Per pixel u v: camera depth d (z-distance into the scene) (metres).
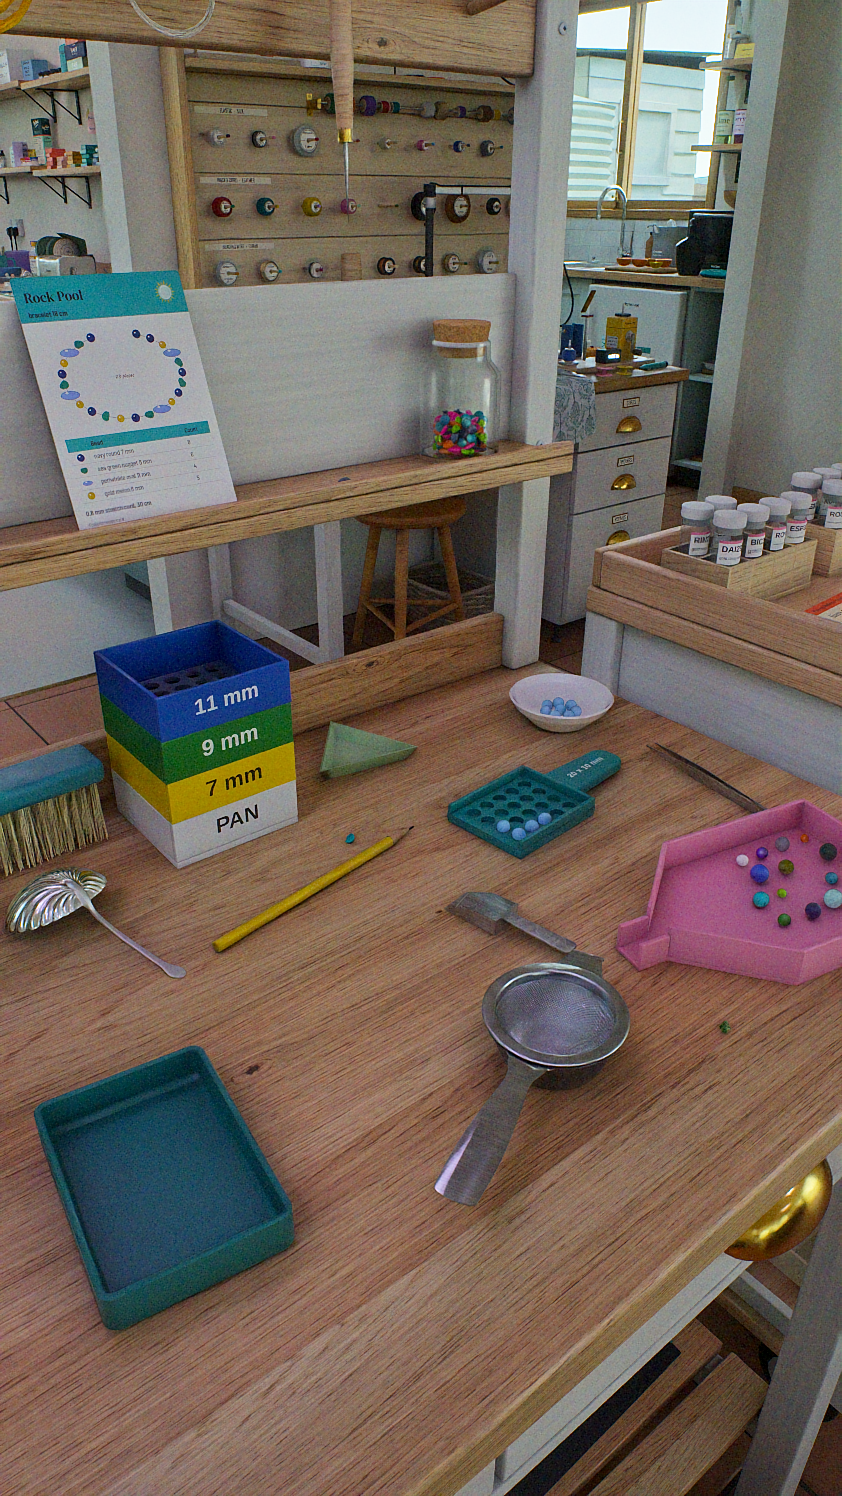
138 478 0.612
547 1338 0.382
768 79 3.601
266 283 2.647
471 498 3.138
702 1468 0.899
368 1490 0.335
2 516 0.609
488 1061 0.508
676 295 4.364
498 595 0.911
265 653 0.661
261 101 2.458
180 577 2.841
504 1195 0.439
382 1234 0.422
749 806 0.714
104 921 0.580
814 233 3.723
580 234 5.412
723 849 0.666
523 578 0.889
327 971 0.567
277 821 0.689
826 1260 0.807
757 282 3.918
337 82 0.592
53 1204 0.433
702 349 4.523
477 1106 0.482
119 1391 0.364
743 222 3.845
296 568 3.075
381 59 0.638
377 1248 0.416
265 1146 0.461
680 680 0.898
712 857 0.660
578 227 5.409
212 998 0.547
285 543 3.017
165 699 0.598
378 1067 0.504
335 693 0.822
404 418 0.767
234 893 0.630
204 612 2.932
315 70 2.426
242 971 0.566
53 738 2.516
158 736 0.609
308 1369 0.372
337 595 2.429
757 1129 0.470
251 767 0.658
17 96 4.295
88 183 4.048
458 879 0.643
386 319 0.725
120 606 3.327
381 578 3.298
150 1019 0.533
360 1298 0.396
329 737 0.790
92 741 0.701
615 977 0.563
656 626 0.885
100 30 0.533
